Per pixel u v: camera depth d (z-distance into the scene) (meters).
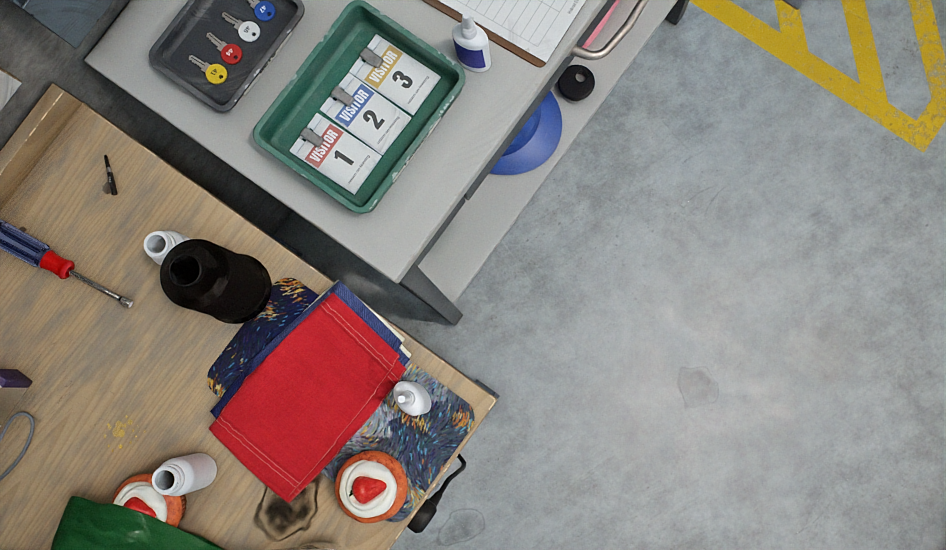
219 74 1.023
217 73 1.023
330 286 1.012
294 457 0.980
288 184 1.012
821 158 1.912
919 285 1.874
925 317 1.866
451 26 1.023
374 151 1.005
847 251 1.888
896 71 1.925
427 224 1.000
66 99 1.024
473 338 1.905
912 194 1.895
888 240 1.887
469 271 1.701
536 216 1.927
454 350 1.904
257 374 0.984
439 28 1.024
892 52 1.930
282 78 1.026
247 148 1.019
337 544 0.986
